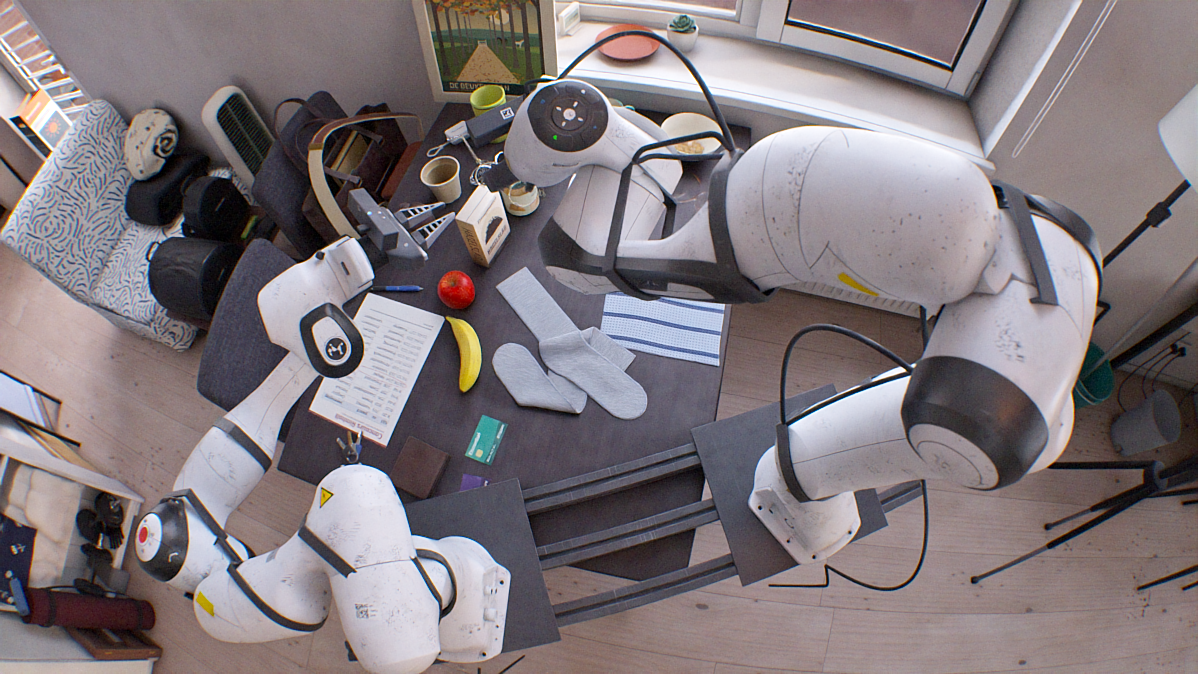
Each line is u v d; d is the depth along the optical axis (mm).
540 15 1130
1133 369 1727
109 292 1638
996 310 260
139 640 1329
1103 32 700
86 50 1295
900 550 1541
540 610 815
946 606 1438
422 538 668
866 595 1486
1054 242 259
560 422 1005
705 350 1059
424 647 482
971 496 1598
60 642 953
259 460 647
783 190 323
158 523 494
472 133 613
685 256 394
